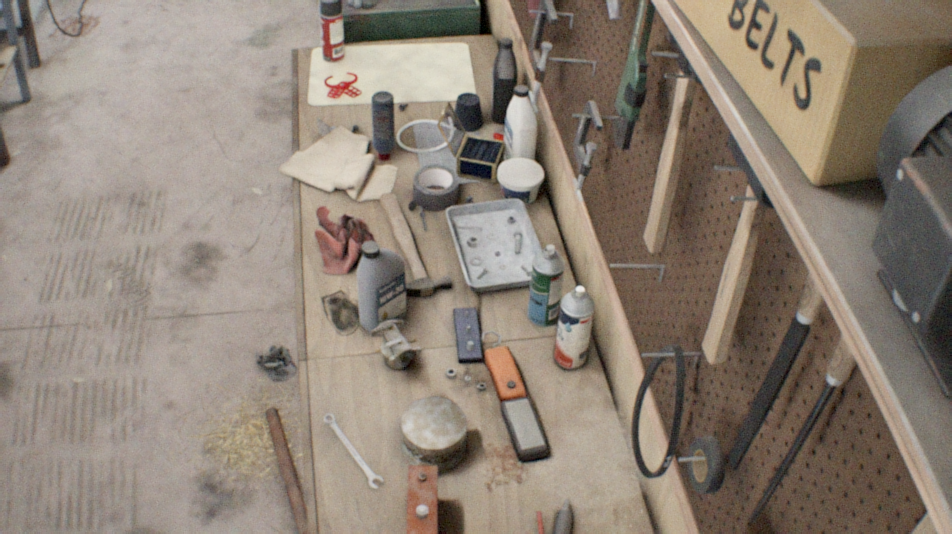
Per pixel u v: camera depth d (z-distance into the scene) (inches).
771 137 27.59
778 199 25.99
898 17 24.04
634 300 64.64
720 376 50.08
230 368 119.87
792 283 40.86
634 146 61.87
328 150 95.20
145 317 125.30
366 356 76.12
